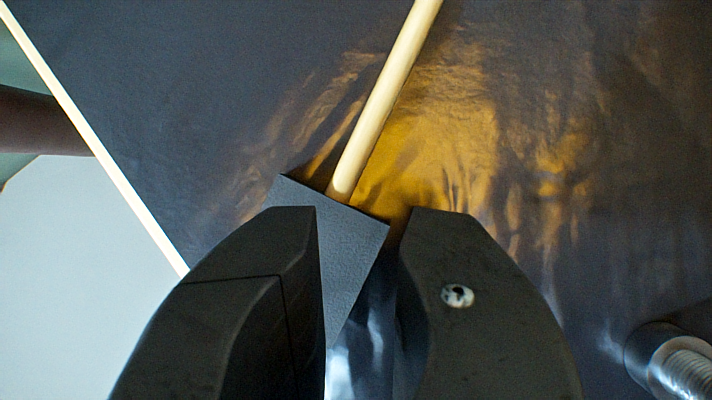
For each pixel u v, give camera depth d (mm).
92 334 997
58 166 986
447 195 219
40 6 224
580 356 219
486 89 216
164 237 226
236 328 86
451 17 216
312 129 220
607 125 215
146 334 85
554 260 218
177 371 78
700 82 212
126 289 990
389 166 220
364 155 208
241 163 222
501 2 215
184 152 223
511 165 217
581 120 215
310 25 219
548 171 217
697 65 212
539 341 83
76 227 990
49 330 1001
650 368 198
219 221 224
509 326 86
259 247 110
